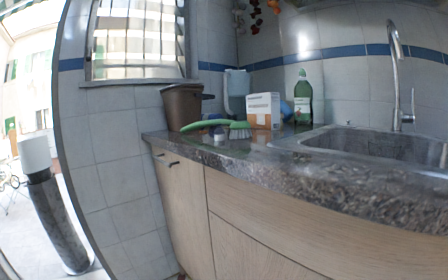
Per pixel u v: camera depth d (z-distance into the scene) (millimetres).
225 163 263
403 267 88
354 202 124
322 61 622
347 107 584
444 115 230
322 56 614
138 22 694
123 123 639
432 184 82
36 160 589
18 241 634
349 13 452
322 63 624
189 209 513
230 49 945
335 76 594
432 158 254
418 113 345
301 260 220
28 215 1118
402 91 385
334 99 621
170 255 855
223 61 925
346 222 163
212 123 448
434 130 288
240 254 345
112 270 630
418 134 331
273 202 252
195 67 853
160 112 739
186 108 590
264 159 230
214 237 423
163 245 821
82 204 548
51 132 2681
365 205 116
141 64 764
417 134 331
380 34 385
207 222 436
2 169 1520
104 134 593
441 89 218
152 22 748
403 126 409
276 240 257
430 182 87
